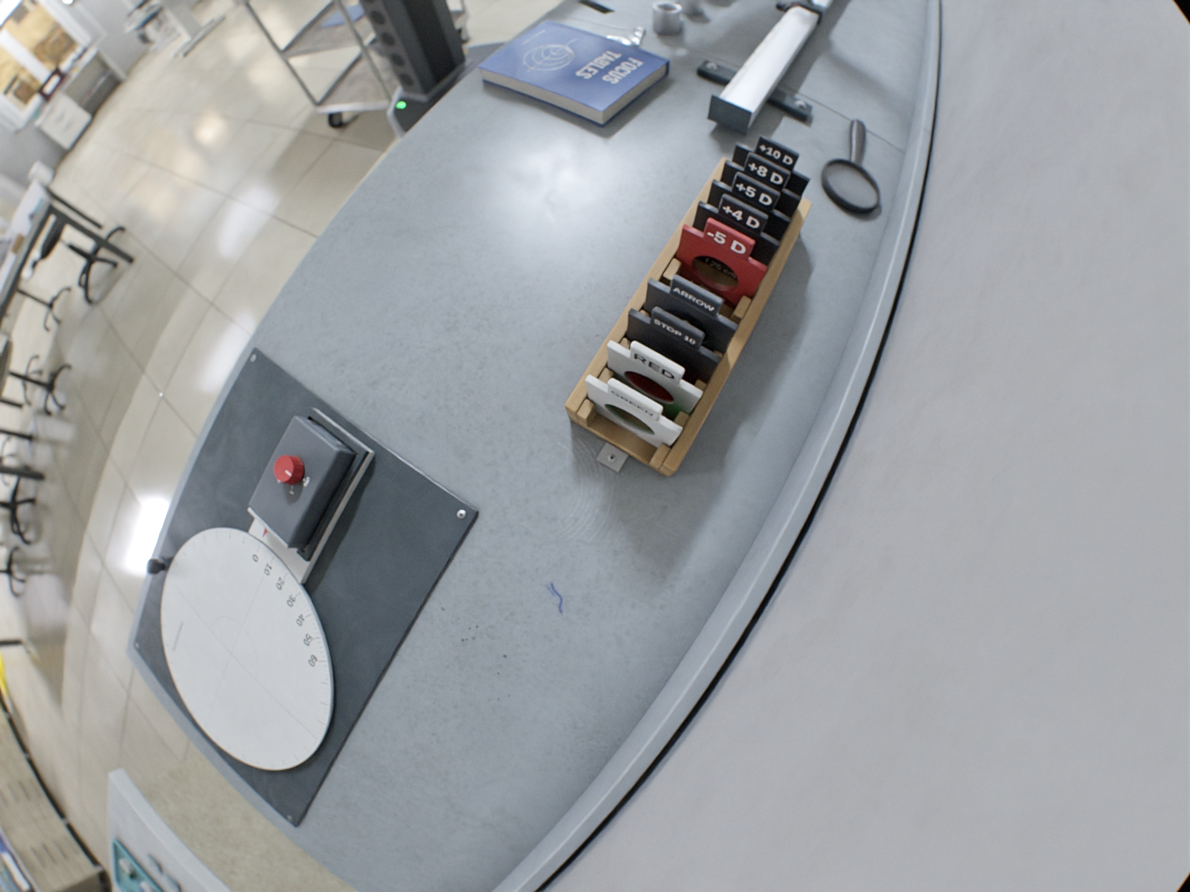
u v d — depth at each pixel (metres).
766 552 0.355
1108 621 0.062
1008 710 0.086
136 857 0.358
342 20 1.138
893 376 0.332
